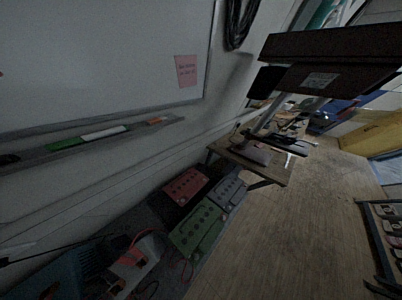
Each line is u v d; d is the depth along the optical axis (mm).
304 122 1262
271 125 1176
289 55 304
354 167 1801
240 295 711
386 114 2001
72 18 118
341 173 1671
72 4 112
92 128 209
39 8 103
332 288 756
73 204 264
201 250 389
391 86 1792
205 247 395
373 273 825
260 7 280
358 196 1360
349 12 952
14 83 121
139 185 510
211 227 446
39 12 104
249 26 276
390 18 1476
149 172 414
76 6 115
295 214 1143
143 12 149
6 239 209
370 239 1000
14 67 115
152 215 612
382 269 845
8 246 222
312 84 321
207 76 309
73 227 387
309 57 285
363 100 2028
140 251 345
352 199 1321
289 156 741
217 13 211
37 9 103
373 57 233
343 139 2388
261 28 336
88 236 517
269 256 870
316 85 318
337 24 886
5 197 191
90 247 457
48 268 351
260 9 284
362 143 1950
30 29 107
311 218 1120
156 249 412
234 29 250
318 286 760
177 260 475
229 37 270
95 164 269
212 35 235
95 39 137
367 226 1087
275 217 1108
